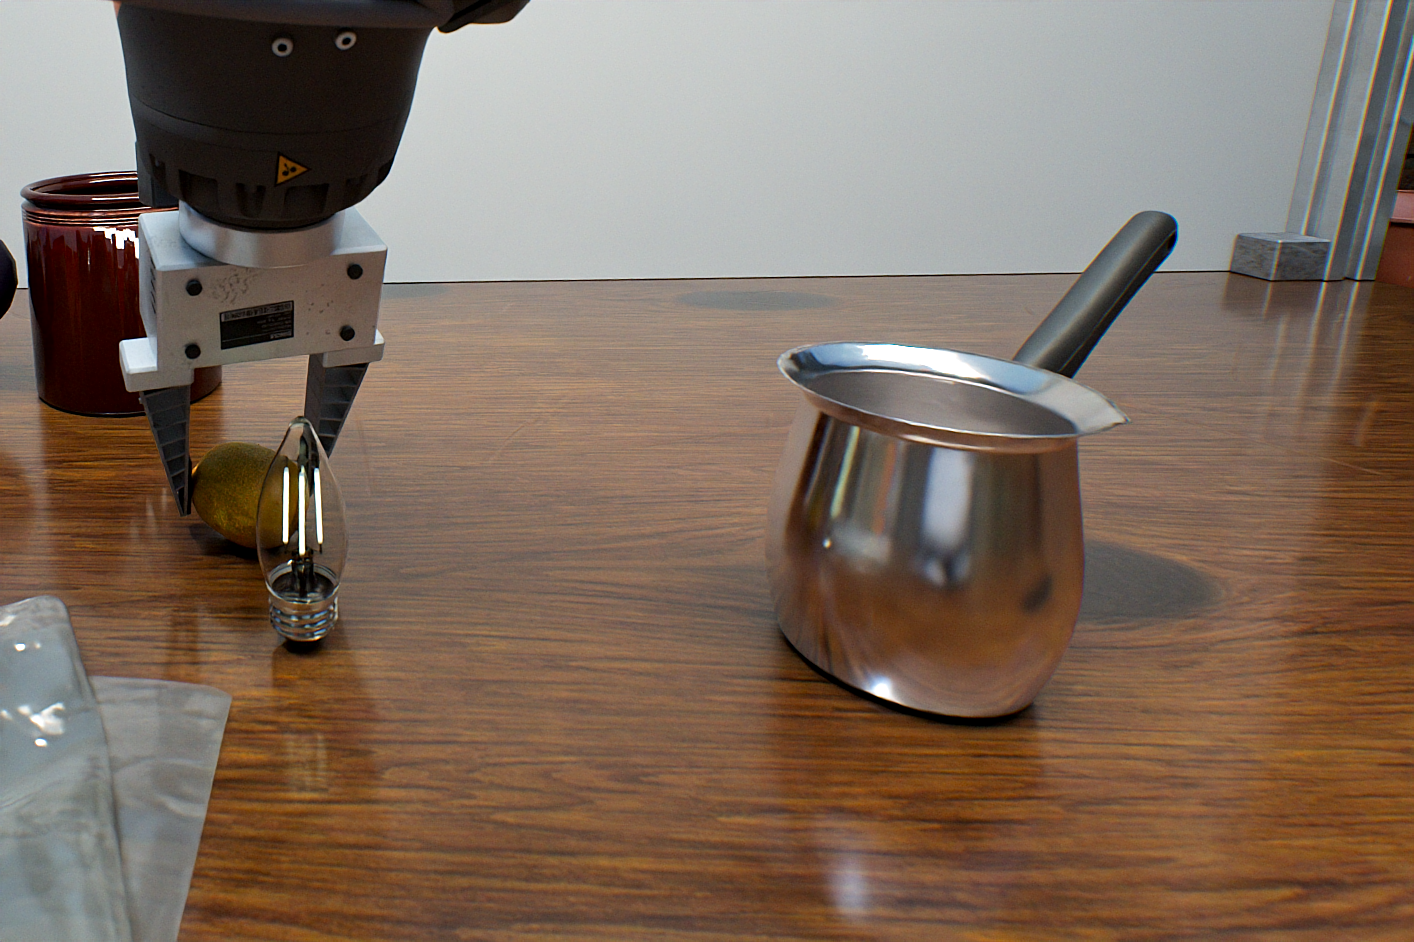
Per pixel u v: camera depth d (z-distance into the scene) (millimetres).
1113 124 787
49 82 856
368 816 262
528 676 318
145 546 412
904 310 725
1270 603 343
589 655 327
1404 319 660
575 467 474
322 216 325
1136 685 303
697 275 845
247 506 387
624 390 578
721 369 609
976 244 818
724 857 244
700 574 375
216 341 347
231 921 231
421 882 240
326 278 345
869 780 268
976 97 792
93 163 869
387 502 445
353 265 345
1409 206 994
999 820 253
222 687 318
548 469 473
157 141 302
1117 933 220
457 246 857
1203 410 517
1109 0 767
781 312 731
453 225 853
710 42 800
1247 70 770
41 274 563
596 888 237
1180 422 502
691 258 842
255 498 387
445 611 356
